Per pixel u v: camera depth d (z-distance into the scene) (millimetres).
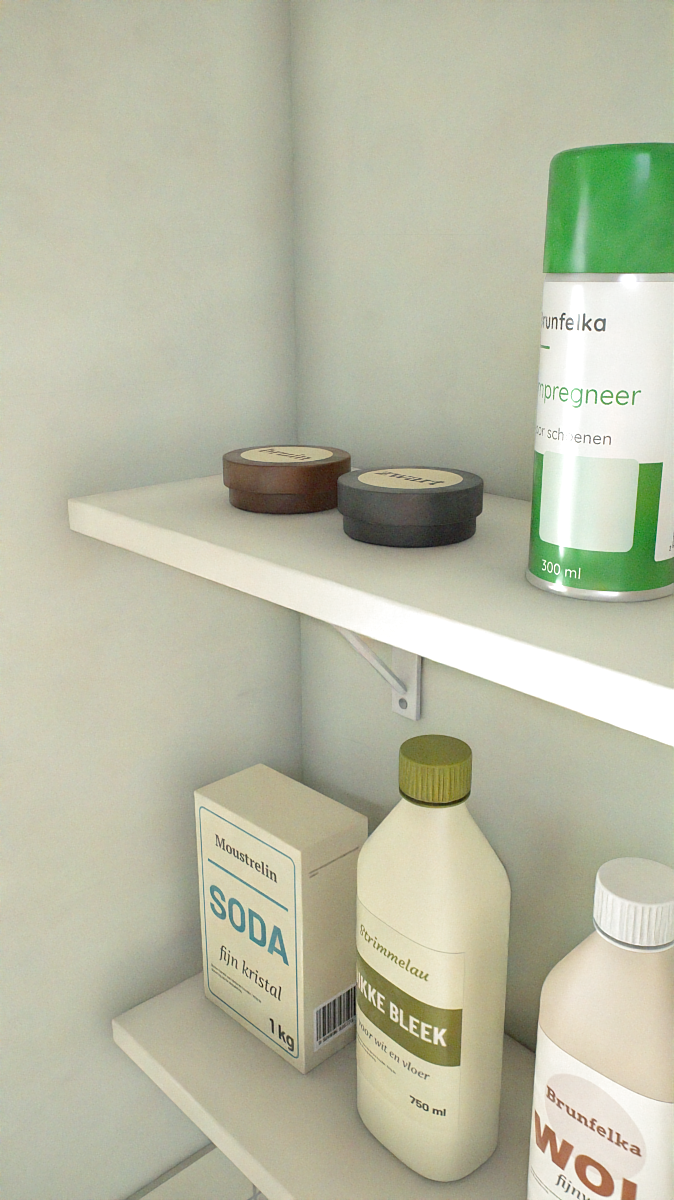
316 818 671
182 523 560
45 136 588
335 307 704
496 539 524
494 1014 582
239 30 656
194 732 758
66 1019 737
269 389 735
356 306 688
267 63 675
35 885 695
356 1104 661
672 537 424
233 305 699
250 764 803
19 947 697
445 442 654
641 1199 488
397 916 568
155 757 739
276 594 485
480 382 623
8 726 655
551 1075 511
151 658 718
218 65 651
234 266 692
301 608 473
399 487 507
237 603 759
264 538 528
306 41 673
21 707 658
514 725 660
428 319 644
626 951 479
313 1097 667
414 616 418
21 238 591
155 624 713
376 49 630
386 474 540
